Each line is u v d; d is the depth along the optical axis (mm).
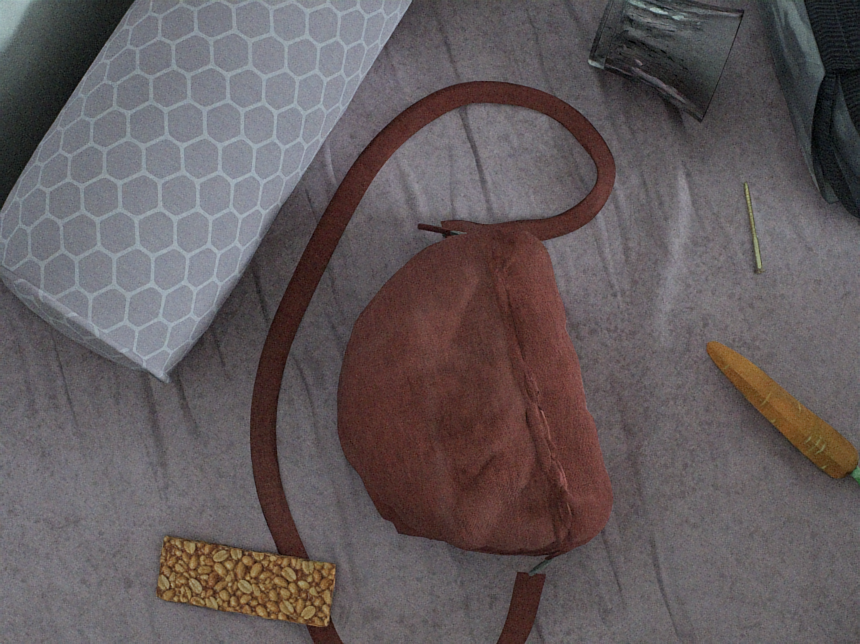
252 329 795
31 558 757
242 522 771
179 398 783
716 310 816
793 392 808
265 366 788
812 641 776
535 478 691
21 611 750
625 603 769
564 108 832
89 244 655
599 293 812
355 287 804
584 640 769
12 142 783
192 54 676
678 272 819
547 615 772
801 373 811
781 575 785
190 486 771
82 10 768
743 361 780
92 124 673
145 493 769
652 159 829
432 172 821
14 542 758
